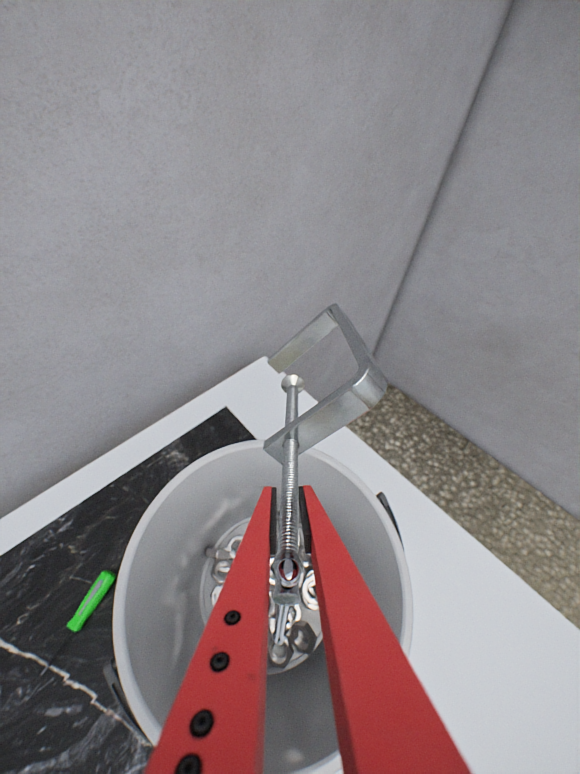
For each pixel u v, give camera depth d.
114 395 0.607
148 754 0.359
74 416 0.571
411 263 1.218
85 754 0.357
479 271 1.044
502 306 1.048
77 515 0.527
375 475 0.590
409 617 0.257
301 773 0.202
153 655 0.271
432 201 1.023
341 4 0.434
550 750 0.369
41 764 0.350
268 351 0.904
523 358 1.086
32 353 0.448
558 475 1.219
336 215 0.729
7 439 0.505
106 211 0.401
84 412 0.582
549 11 0.644
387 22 0.501
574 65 0.660
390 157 0.730
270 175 0.537
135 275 0.483
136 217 0.431
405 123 0.690
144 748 0.362
